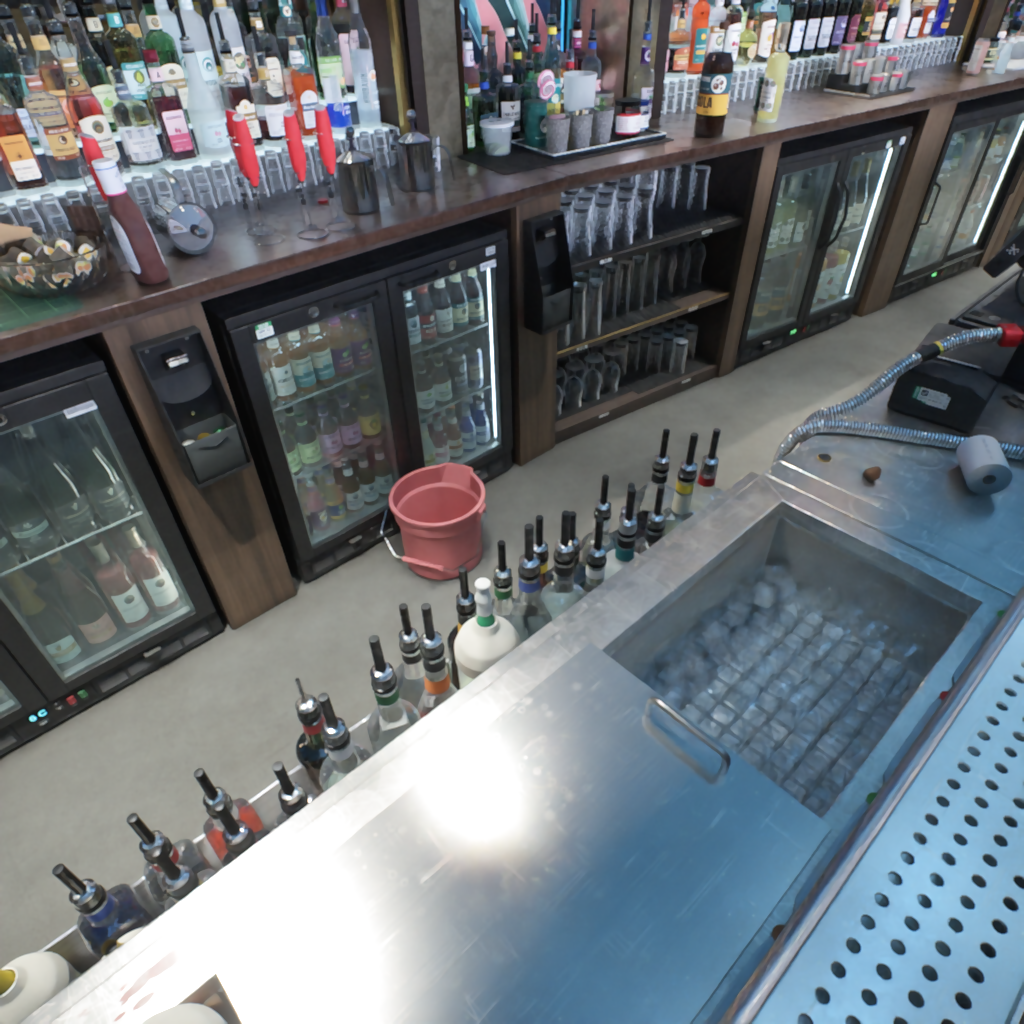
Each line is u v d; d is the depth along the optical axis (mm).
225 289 1542
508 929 613
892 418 1245
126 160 1807
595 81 2277
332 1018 565
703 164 2777
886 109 2772
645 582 944
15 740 1752
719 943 602
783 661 1052
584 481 2585
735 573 1083
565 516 939
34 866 1544
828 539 1043
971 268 4103
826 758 927
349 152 1750
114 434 1544
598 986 579
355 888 642
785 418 2892
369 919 621
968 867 464
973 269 4091
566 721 773
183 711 1846
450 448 2465
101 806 1648
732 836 672
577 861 657
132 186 1758
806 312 3290
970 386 1164
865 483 1102
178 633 1938
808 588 1115
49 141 1615
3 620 1570
